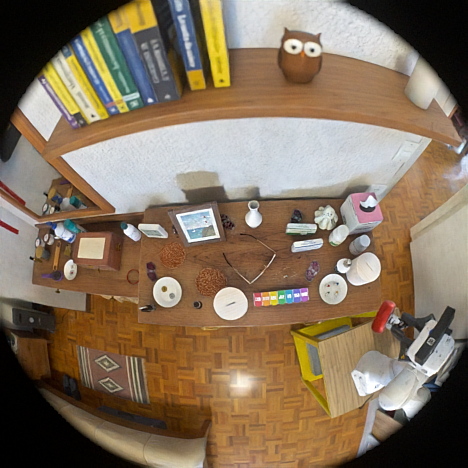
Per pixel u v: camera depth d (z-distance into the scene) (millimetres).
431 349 248
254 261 831
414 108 267
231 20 268
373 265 694
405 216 1775
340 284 769
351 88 277
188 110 270
